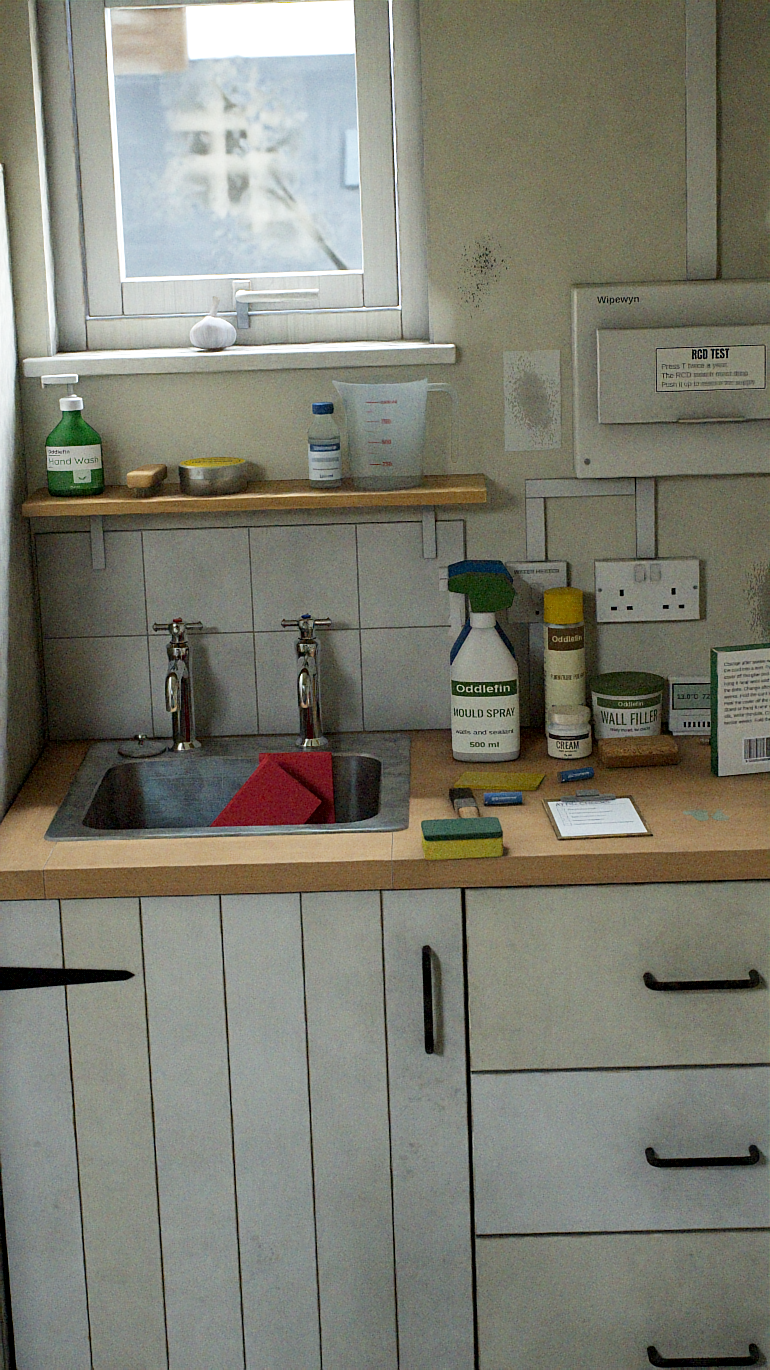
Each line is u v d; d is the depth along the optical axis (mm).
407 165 3382
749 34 3256
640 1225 3017
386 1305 3051
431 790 3180
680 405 3256
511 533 3422
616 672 3423
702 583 3434
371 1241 3030
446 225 3322
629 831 2964
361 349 3331
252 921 2933
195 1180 3014
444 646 3454
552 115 3285
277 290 3391
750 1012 2949
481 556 3430
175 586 3439
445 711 3477
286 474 3407
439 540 3418
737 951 2931
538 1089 2977
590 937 2929
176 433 3395
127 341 3446
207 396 3382
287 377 3374
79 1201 3024
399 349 3328
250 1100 2988
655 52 3264
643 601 3404
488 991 2947
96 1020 2966
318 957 2943
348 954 2941
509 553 3428
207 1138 3001
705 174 3275
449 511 3416
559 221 3318
